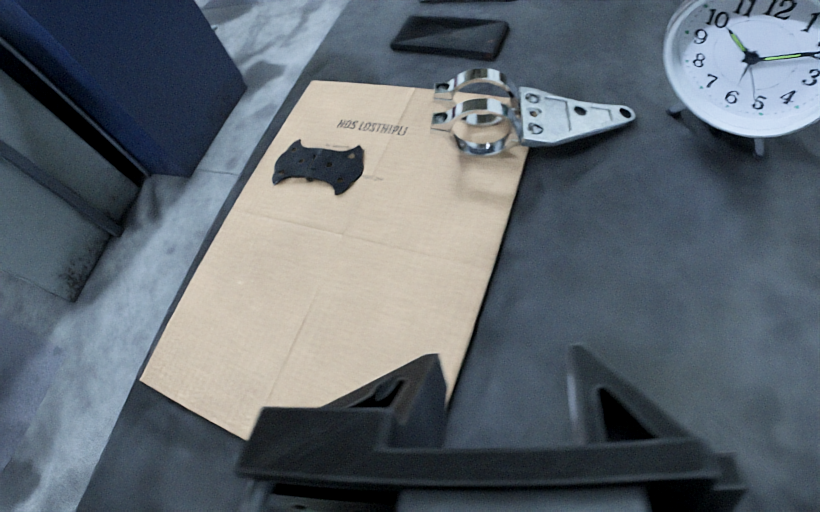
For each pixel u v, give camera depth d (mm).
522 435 225
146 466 261
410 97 357
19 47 1191
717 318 227
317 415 88
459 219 291
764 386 204
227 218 340
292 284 297
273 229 323
